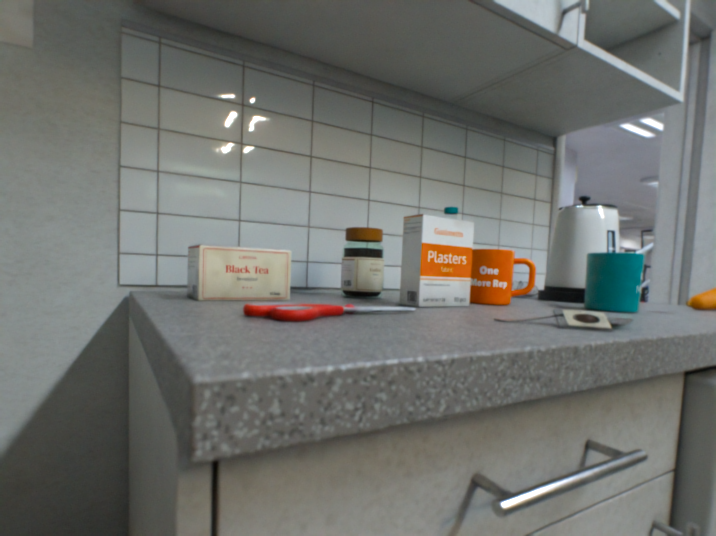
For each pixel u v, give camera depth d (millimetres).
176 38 724
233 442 187
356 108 913
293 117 844
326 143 885
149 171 722
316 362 215
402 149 983
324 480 259
